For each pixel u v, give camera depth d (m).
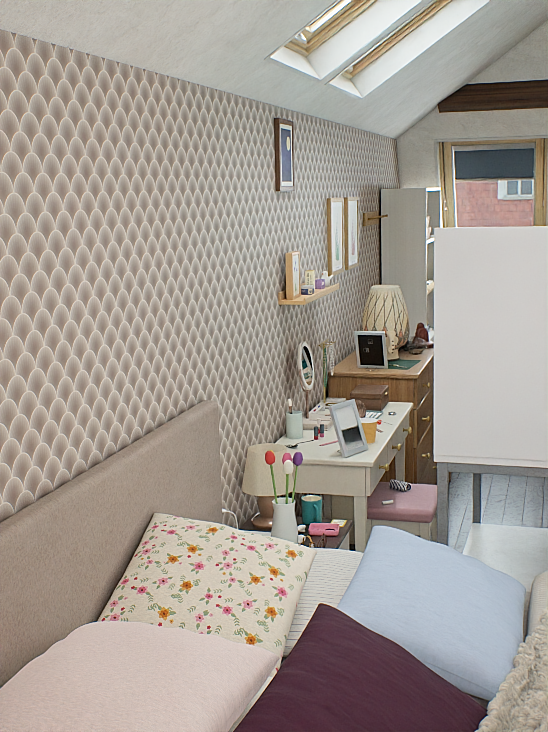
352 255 5.599
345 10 4.016
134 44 2.599
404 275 6.496
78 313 2.451
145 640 1.993
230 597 2.433
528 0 5.386
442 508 3.439
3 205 2.110
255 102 3.824
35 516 2.146
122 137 2.673
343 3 3.969
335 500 5.054
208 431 3.186
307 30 3.948
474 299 3.270
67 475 2.415
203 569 2.501
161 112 2.930
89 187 2.493
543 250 3.178
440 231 3.266
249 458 3.645
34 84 2.222
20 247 2.180
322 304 4.988
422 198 6.380
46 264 2.292
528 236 3.185
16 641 2.069
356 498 3.871
